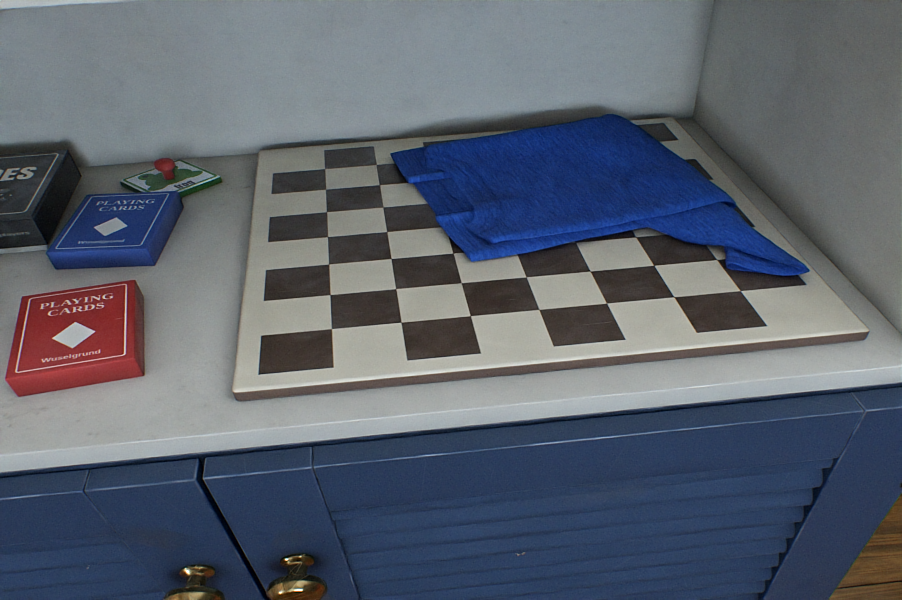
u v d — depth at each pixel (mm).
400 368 458
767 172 614
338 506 472
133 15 617
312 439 449
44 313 505
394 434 454
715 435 458
